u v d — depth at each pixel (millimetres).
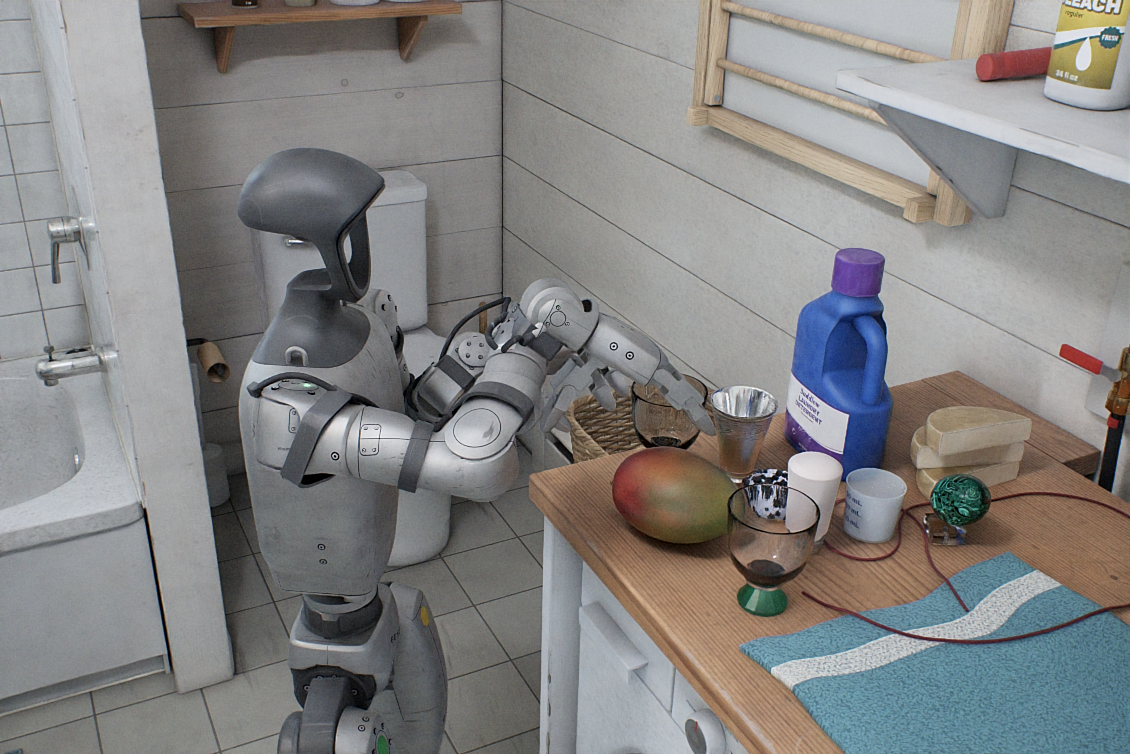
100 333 2313
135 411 1993
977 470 1346
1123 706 1028
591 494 1332
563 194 2729
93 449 2296
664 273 2369
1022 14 1443
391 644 1344
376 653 1302
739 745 1120
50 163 2511
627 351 1104
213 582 2212
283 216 1062
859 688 1041
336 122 2774
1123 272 1358
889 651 1088
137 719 2224
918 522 1289
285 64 2661
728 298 2170
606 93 2445
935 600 1156
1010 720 1008
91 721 2217
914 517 1298
